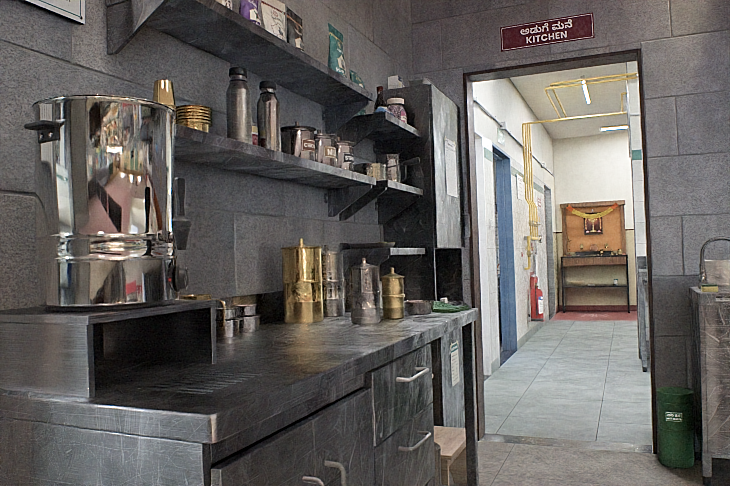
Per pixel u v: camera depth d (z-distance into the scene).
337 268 2.154
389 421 1.420
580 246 10.390
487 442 3.408
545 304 8.888
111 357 1.346
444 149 3.130
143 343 1.310
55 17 1.317
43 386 0.987
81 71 1.380
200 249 1.754
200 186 1.763
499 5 3.413
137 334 1.316
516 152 7.025
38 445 0.957
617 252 10.197
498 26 3.416
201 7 1.476
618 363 5.578
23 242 1.230
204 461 0.833
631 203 10.113
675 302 3.057
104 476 0.900
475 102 5.154
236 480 0.867
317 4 2.495
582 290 10.416
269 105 1.877
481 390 3.531
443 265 3.486
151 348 1.301
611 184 10.238
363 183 2.361
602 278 10.289
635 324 8.340
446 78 3.534
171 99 1.465
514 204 6.722
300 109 2.330
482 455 3.191
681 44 3.047
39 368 0.991
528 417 3.889
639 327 5.767
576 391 4.547
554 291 10.066
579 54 3.244
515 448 3.283
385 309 2.004
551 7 3.301
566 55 3.270
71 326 0.961
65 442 0.933
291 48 1.848
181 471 0.843
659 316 3.086
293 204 2.256
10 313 1.043
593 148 10.354
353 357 1.269
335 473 1.155
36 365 0.994
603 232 10.270
